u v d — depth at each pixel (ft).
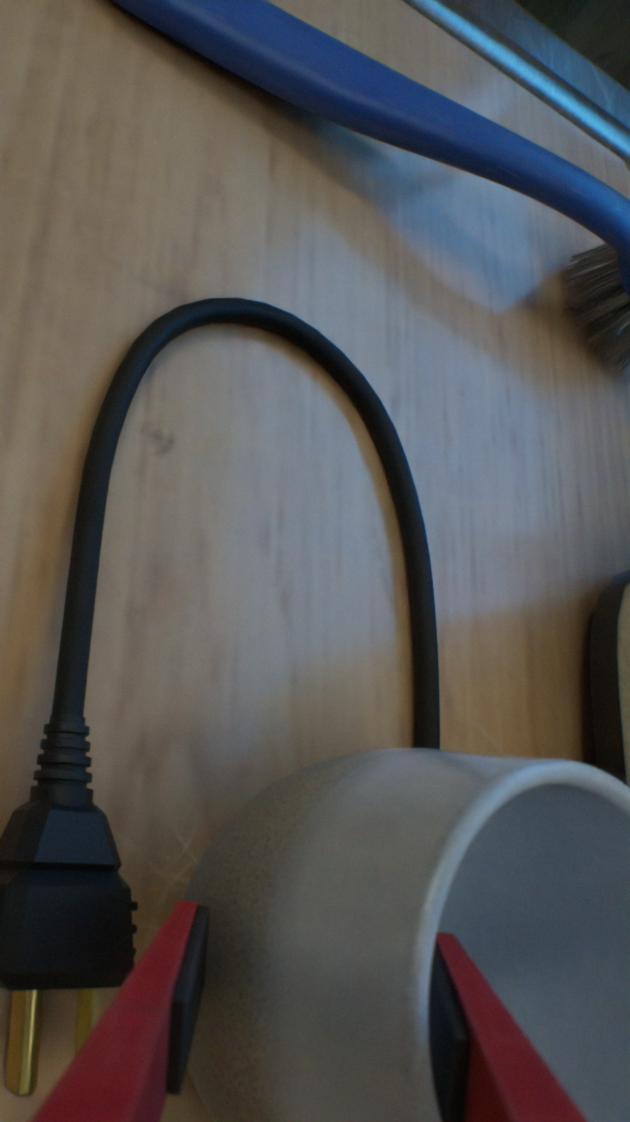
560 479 0.963
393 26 1.015
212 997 0.465
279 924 0.438
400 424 0.850
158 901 0.605
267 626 0.710
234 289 0.780
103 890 0.508
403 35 1.021
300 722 0.704
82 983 0.492
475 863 0.619
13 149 0.693
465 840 0.401
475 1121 0.331
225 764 0.658
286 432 0.771
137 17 0.801
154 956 0.399
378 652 0.765
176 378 0.722
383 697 0.755
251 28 0.794
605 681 0.852
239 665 0.687
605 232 0.929
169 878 0.613
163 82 0.797
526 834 0.570
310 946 0.417
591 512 0.979
